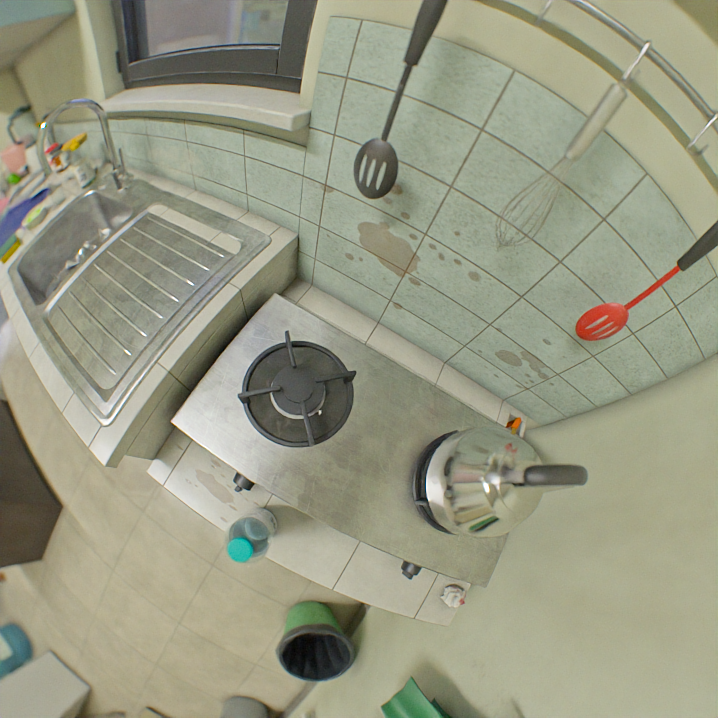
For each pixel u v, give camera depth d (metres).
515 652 0.295
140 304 0.428
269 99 0.319
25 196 0.422
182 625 0.731
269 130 0.371
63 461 0.845
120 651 0.515
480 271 0.433
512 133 0.232
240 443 0.442
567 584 0.328
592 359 0.432
